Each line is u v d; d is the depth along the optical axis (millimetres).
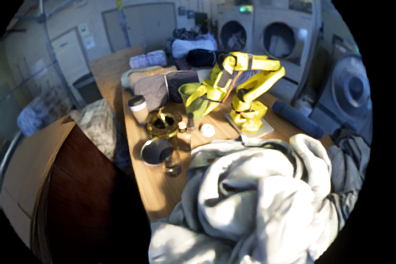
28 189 87
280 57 1112
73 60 1796
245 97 244
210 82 252
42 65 1303
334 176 91
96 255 127
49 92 451
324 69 951
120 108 1350
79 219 181
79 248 102
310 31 476
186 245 103
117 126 1016
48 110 425
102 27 1717
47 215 89
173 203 204
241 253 62
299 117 273
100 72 1056
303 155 121
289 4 481
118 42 2133
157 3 1864
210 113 422
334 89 468
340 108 429
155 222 162
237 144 269
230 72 199
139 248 354
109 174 543
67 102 656
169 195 219
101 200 348
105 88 1155
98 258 122
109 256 162
